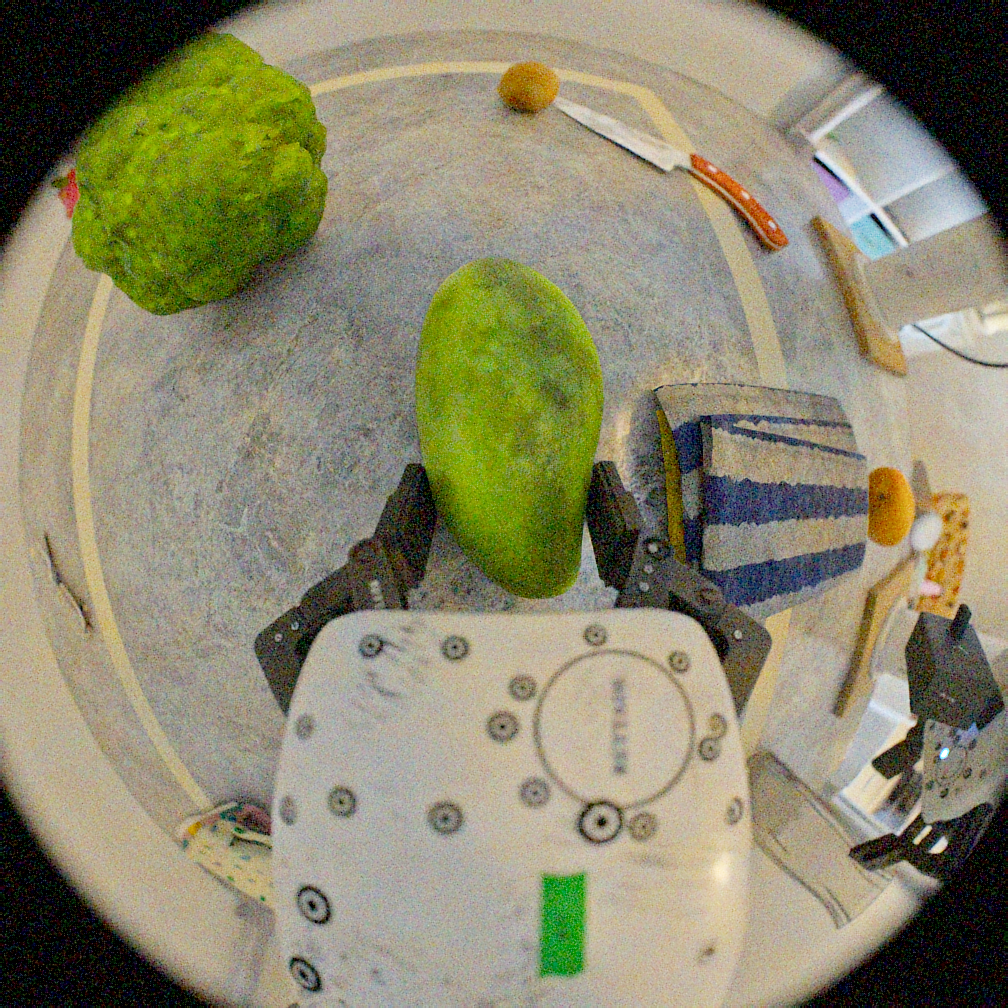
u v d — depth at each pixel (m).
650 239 0.148
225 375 0.126
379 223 0.128
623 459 0.158
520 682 0.054
